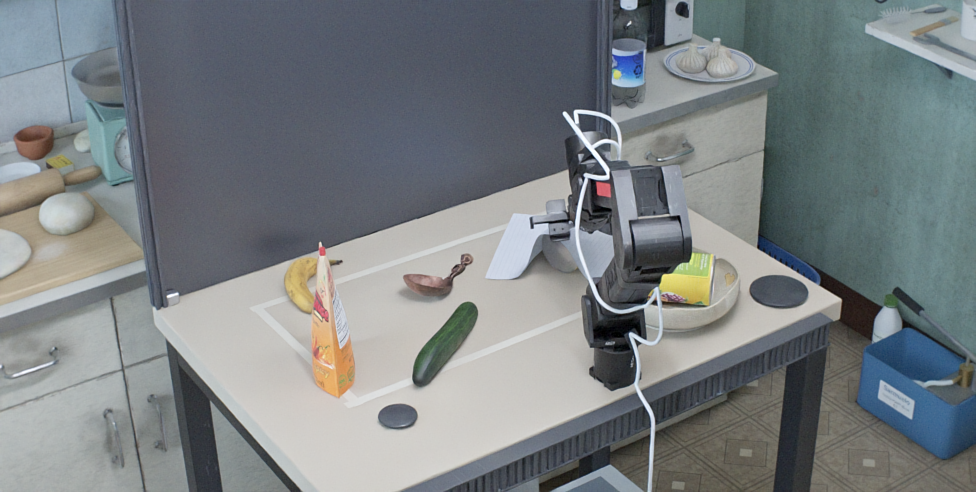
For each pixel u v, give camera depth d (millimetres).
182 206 2259
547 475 3303
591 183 2015
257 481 2765
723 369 2121
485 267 2381
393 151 2445
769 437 3424
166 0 2111
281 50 2253
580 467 2983
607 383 2077
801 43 3688
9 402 2400
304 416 2036
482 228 2493
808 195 3825
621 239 1801
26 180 2603
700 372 2116
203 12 2153
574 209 2152
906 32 3107
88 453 2528
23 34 2760
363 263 2399
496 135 2554
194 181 2255
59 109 2865
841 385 3598
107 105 2653
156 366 2541
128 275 2413
